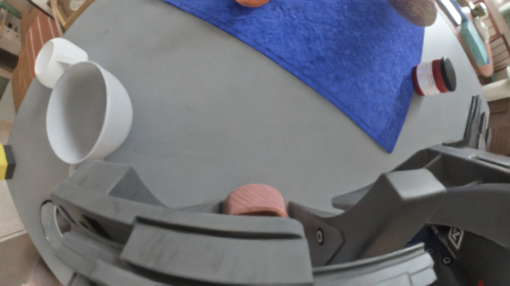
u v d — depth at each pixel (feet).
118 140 0.613
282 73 0.830
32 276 2.497
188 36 0.829
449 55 0.928
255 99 0.815
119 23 0.824
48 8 1.151
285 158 0.798
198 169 0.780
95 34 0.814
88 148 0.667
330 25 0.853
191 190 0.771
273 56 0.821
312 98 0.826
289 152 0.801
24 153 0.720
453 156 0.184
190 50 0.823
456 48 0.950
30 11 3.593
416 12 0.588
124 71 0.802
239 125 0.802
